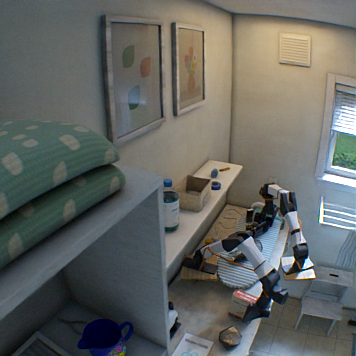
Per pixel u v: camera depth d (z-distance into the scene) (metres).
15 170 0.245
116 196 0.384
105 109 0.832
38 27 0.533
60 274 0.752
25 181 0.249
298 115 1.785
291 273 1.410
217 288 1.521
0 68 0.481
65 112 0.692
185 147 1.412
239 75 1.875
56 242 0.292
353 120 1.611
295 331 2.037
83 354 0.624
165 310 0.576
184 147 1.402
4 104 0.518
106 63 0.762
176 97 1.189
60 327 0.701
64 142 0.305
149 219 0.474
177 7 1.058
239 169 1.625
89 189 0.332
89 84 0.745
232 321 1.298
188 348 1.157
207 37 1.396
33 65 0.559
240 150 2.114
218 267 1.528
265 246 1.666
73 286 0.751
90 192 0.331
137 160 1.051
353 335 1.824
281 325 2.126
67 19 0.602
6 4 0.430
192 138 1.469
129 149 0.991
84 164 0.316
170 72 1.131
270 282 1.076
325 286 2.188
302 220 2.078
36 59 0.561
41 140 0.298
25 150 0.269
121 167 0.471
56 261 0.267
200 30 1.257
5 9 0.434
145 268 0.538
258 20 1.629
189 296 1.476
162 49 1.000
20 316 0.615
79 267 0.675
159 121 1.096
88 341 0.605
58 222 0.294
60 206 0.295
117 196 0.384
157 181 0.431
